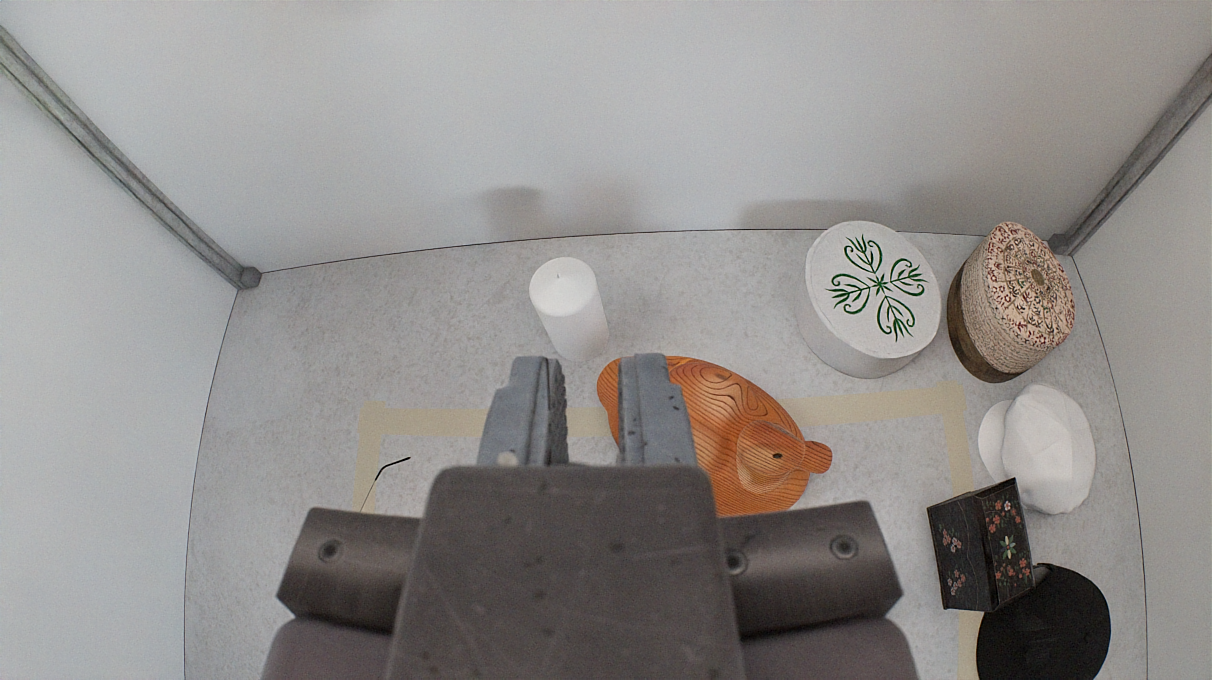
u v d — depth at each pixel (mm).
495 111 490
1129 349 460
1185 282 340
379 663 52
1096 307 537
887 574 61
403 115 485
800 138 509
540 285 521
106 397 456
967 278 531
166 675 445
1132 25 240
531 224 676
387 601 61
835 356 556
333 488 593
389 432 616
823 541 68
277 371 678
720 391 495
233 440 639
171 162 484
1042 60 327
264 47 367
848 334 520
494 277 690
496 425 101
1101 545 411
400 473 592
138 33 297
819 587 61
